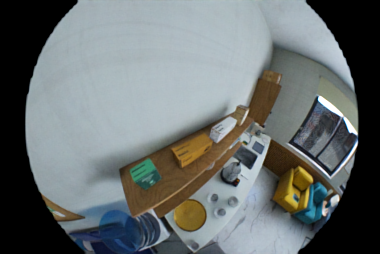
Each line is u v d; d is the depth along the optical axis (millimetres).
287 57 793
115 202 333
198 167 320
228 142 440
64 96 81
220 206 640
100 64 119
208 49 279
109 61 130
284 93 1080
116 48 125
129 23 106
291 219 572
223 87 469
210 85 391
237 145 812
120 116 210
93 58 101
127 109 215
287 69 885
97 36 79
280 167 1417
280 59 906
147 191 230
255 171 931
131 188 226
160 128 327
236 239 673
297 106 949
